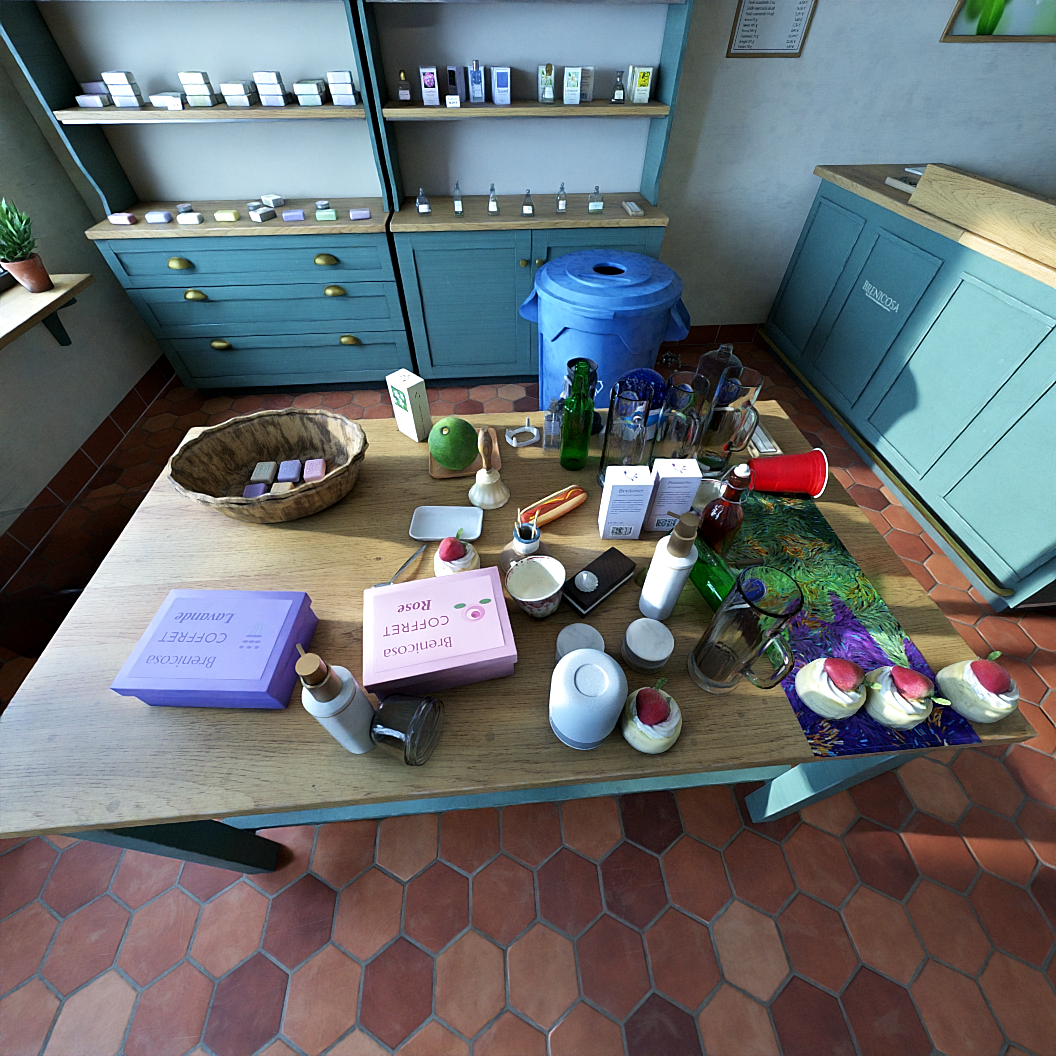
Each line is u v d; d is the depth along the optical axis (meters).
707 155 2.208
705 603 0.745
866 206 2.018
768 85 2.037
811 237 2.366
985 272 1.556
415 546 0.822
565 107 1.836
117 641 0.697
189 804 0.554
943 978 1.016
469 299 2.200
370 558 0.804
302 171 2.109
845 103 2.106
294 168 2.098
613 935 1.061
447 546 0.737
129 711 0.628
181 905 1.095
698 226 2.433
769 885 1.123
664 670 0.669
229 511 0.803
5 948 1.044
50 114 1.725
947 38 1.959
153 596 0.751
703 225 2.432
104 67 1.816
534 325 2.313
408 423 0.997
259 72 1.761
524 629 0.712
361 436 0.870
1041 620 1.614
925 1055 0.941
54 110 1.733
